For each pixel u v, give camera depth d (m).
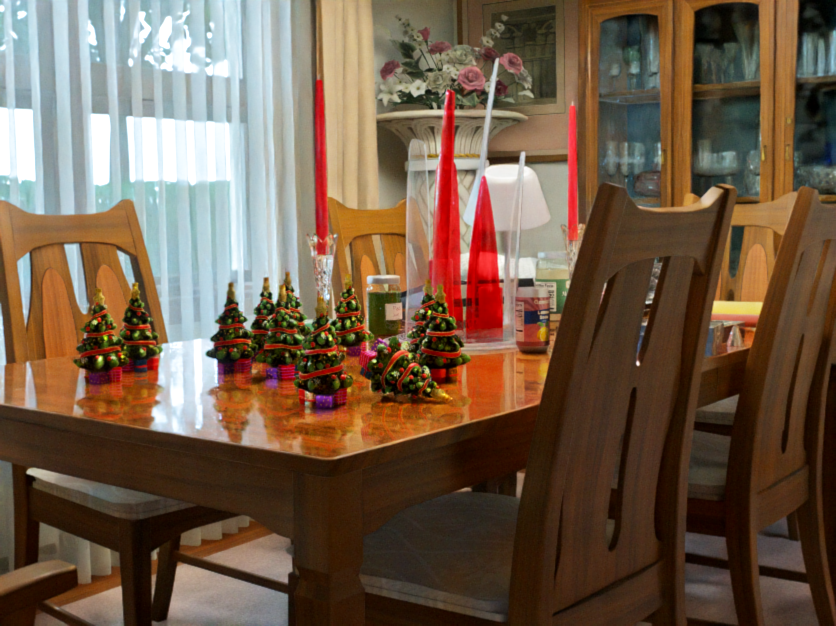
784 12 3.574
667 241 1.613
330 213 2.937
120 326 2.676
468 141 4.077
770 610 2.858
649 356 1.686
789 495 2.393
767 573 2.611
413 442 1.403
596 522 1.675
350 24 3.818
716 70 4.105
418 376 1.659
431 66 4.664
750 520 2.197
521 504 1.566
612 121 4.227
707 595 2.975
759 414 2.178
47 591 1.243
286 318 1.886
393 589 1.709
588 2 3.987
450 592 1.629
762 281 3.412
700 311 1.773
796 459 2.442
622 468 1.719
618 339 1.602
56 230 2.594
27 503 2.443
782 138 3.610
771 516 2.314
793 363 2.313
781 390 2.294
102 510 2.221
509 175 2.560
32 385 1.864
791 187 3.610
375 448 1.347
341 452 1.322
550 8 4.486
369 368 1.675
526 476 1.559
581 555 1.657
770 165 3.639
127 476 1.549
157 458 1.506
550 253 2.760
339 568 1.327
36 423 1.635
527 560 1.562
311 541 1.330
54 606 2.418
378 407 1.615
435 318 1.840
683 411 1.815
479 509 2.000
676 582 1.862
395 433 1.428
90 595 3.079
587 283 1.492
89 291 2.634
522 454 1.638
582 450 1.609
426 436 1.423
